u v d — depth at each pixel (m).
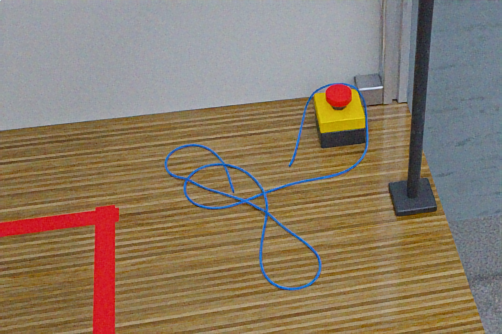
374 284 1.086
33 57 1.149
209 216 1.145
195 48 1.202
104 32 1.146
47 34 1.128
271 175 1.204
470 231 1.966
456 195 1.853
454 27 1.492
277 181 1.196
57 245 1.096
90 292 1.050
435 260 1.118
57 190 1.159
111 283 1.061
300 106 1.306
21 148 1.208
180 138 1.242
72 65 1.174
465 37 1.516
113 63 1.188
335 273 1.094
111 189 1.167
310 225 1.146
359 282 1.086
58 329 1.011
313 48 1.252
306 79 1.294
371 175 1.216
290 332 1.029
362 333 1.035
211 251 1.105
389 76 1.278
